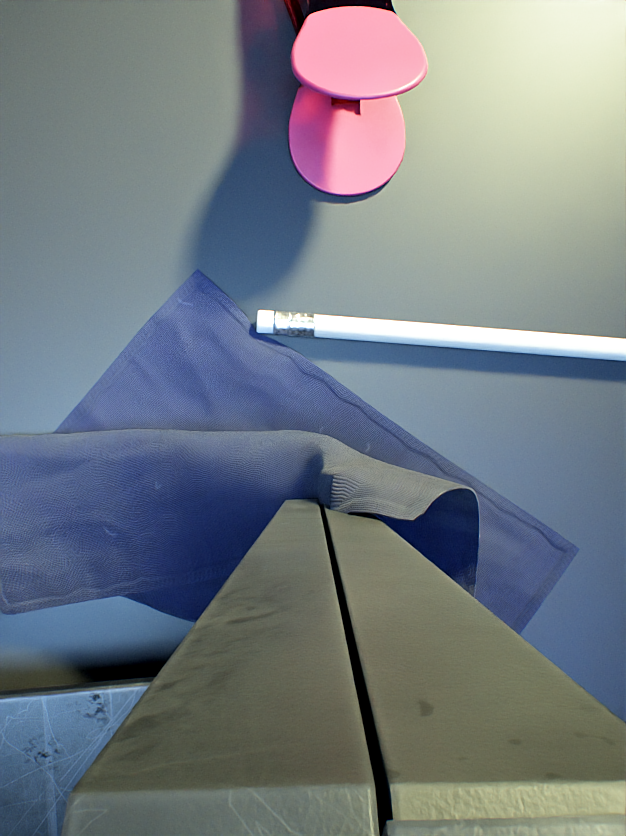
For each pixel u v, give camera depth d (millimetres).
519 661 60
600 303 218
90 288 212
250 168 216
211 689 55
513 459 215
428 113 219
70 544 193
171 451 179
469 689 54
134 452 186
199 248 214
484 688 55
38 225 213
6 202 213
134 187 215
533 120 220
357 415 212
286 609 73
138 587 186
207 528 169
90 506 191
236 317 210
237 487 161
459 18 221
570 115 221
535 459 215
